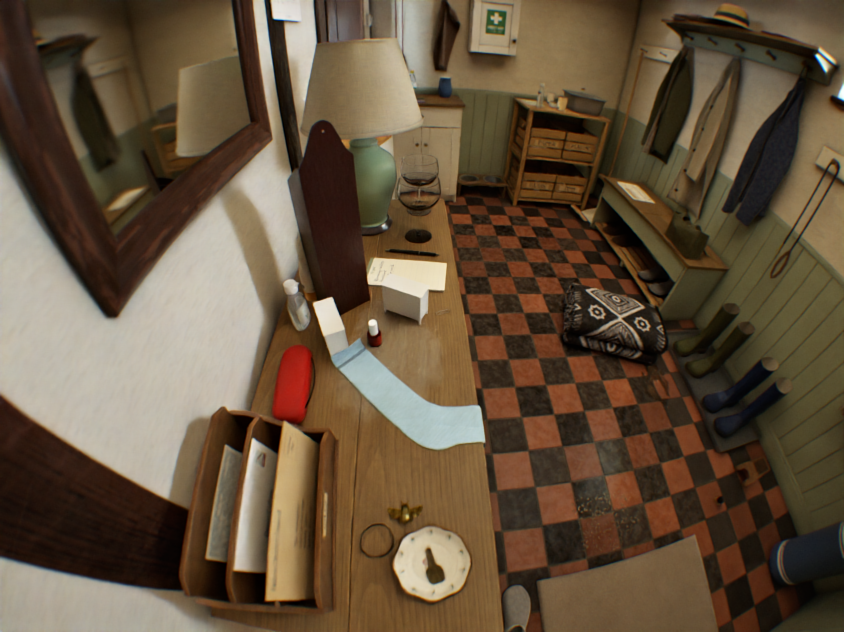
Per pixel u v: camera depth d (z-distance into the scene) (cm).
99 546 17.1
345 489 44.0
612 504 107.4
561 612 80.2
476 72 225.2
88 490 18.0
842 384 71.9
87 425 19.9
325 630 29.6
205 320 42.0
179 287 35.9
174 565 26.3
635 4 167.2
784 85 82.5
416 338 64.7
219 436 35.8
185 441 34.9
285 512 33.3
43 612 9.1
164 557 25.1
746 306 133.6
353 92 57.0
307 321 65.5
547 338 169.5
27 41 8.8
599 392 145.3
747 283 132.4
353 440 49.7
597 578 87.1
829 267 79.8
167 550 26.0
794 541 67.3
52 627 9.1
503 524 105.8
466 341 64.3
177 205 32.8
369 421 52.2
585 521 103.9
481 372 154.6
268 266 64.8
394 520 41.1
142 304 29.0
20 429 12.6
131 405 26.2
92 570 15.3
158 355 31.5
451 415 52.9
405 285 63.7
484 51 202.3
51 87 12.7
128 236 25.1
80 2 11.7
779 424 104.9
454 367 60.0
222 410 37.6
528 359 159.9
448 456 48.1
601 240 241.0
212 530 29.3
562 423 134.8
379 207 84.4
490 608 32.2
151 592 21.5
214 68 35.4
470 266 211.3
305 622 30.1
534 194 266.2
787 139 86.3
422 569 35.8
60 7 10.2
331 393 55.6
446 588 33.6
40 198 14.1
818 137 73.4
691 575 80.1
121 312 25.7
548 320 178.7
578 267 214.2
